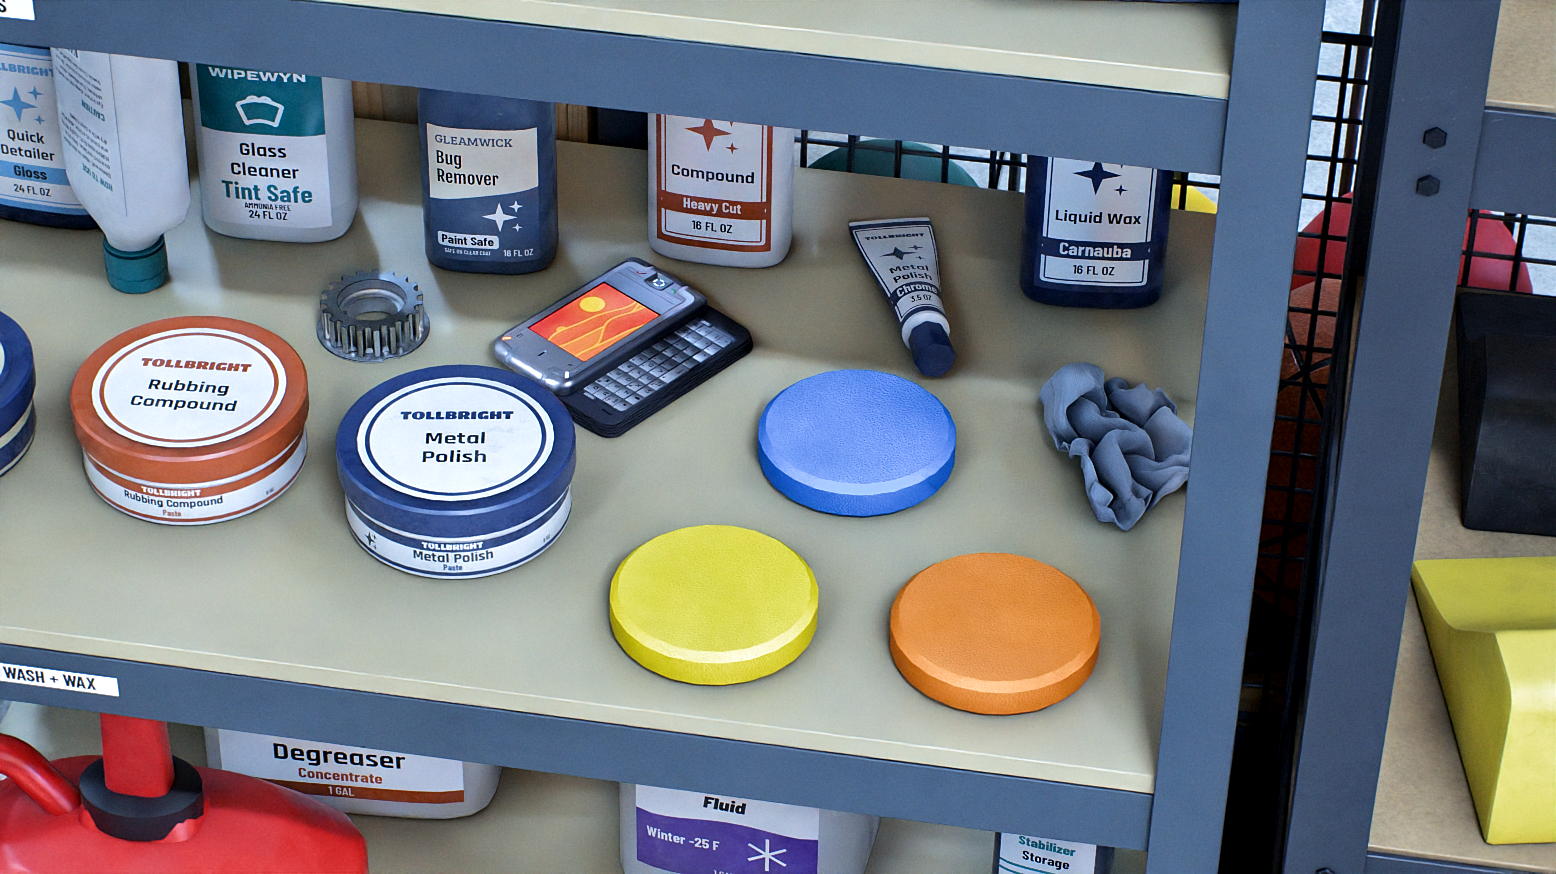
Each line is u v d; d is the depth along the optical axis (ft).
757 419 6.679
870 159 8.808
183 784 6.991
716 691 6.132
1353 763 5.884
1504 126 5.140
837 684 6.149
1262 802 8.531
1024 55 5.209
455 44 5.355
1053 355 6.835
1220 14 5.292
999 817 6.103
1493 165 5.181
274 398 6.453
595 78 5.350
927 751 6.045
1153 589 6.343
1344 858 6.012
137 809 6.943
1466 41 5.057
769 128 6.819
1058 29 5.255
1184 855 6.071
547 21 5.309
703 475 6.556
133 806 6.946
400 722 6.201
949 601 6.202
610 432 6.620
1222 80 5.179
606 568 6.363
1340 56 10.908
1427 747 6.198
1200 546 5.674
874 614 6.283
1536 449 6.494
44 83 6.869
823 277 7.007
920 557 6.397
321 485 6.520
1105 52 5.212
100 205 6.775
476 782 7.838
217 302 6.919
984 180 10.399
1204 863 6.075
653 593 6.206
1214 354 5.450
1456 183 5.198
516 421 6.415
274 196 6.985
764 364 6.801
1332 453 6.797
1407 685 6.314
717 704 6.108
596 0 5.295
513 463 6.328
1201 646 5.794
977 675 6.064
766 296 6.959
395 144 7.320
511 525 6.273
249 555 6.374
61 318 6.875
